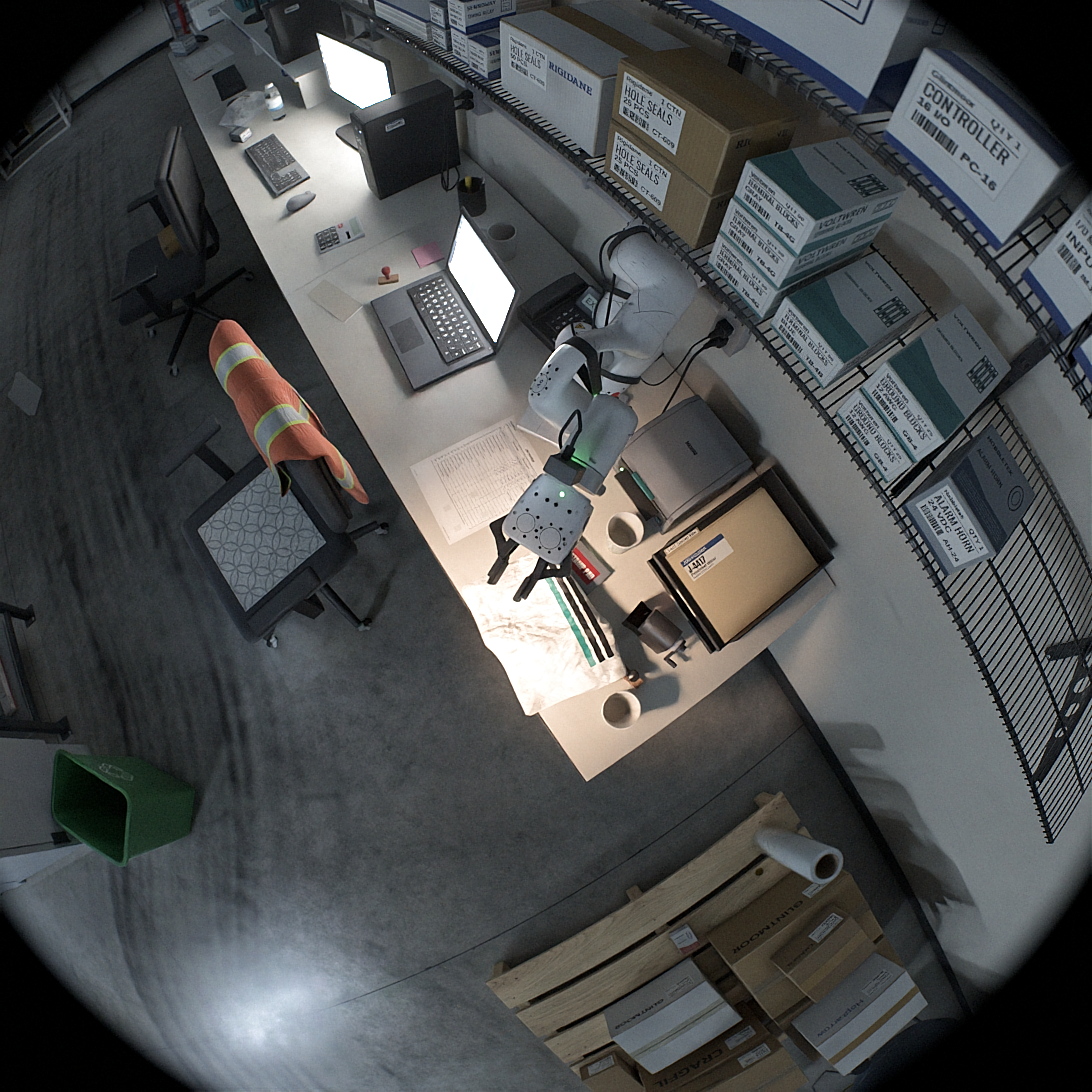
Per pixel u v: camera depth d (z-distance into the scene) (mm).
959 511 496
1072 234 228
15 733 1648
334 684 1991
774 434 1276
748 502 1331
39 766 1460
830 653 1549
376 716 1965
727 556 1296
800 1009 1266
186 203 1641
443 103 1432
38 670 1939
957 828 1224
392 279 1563
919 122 288
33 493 2173
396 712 1970
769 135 514
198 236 1793
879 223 566
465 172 1715
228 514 1655
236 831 1819
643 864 1829
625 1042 1321
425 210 1661
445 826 1863
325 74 1751
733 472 1244
